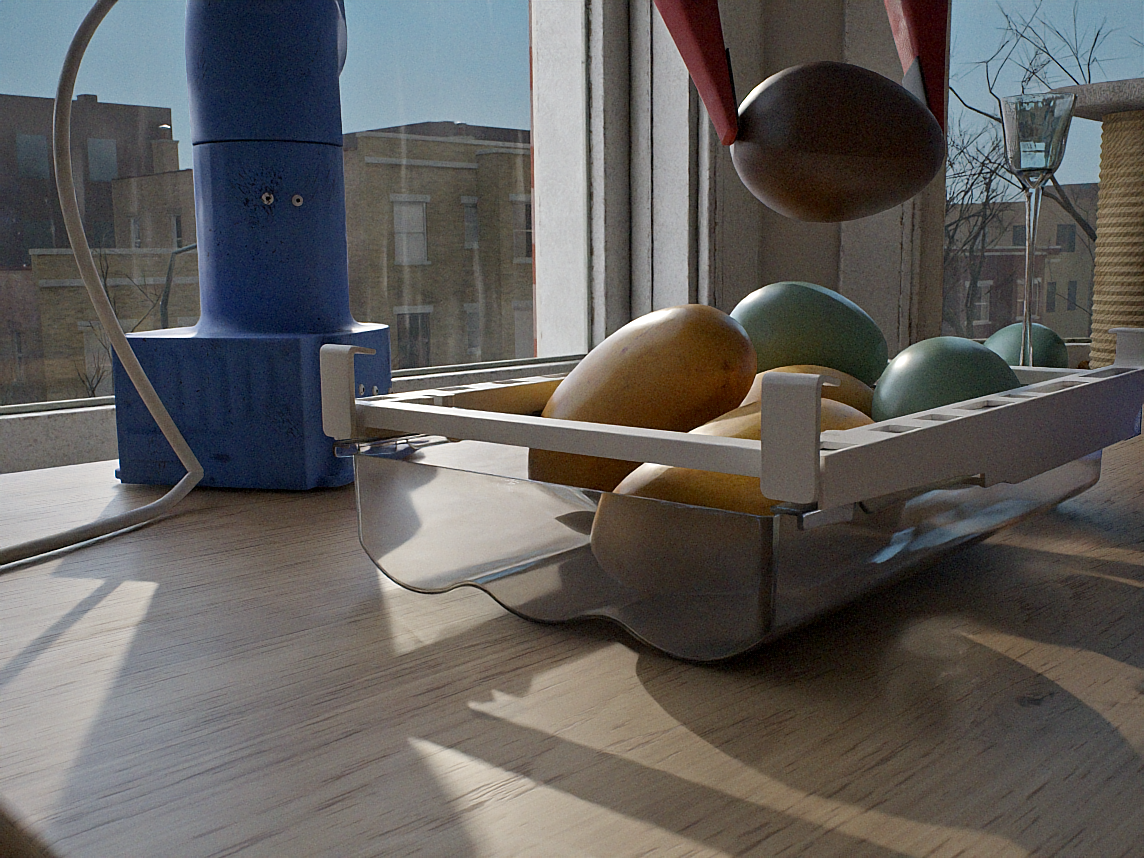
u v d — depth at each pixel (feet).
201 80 1.990
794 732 0.944
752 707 0.997
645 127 4.861
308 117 2.015
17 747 0.931
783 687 1.042
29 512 1.809
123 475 1.983
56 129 1.660
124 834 0.788
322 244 2.061
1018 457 1.338
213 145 2.001
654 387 1.404
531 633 1.200
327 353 1.383
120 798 0.841
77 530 1.586
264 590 1.367
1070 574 1.397
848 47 4.950
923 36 1.518
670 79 4.765
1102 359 3.671
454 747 0.922
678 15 1.483
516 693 1.035
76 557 1.530
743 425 1.202
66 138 1.665
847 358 1.738
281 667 1.108
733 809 0.814
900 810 0.809
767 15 4.996
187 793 0.847
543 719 0.976
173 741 0.939
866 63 4.958
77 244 1.668
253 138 1.983
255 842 0.775
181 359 1.928
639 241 4.953
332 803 0.829
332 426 1.393
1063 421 1.445
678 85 4.740
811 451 0.981
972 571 1.415
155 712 1.000
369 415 1.372
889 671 1.079
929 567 1.435
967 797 0.828
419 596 1.336
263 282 2.017
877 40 4.945
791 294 1.780
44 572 1.457
